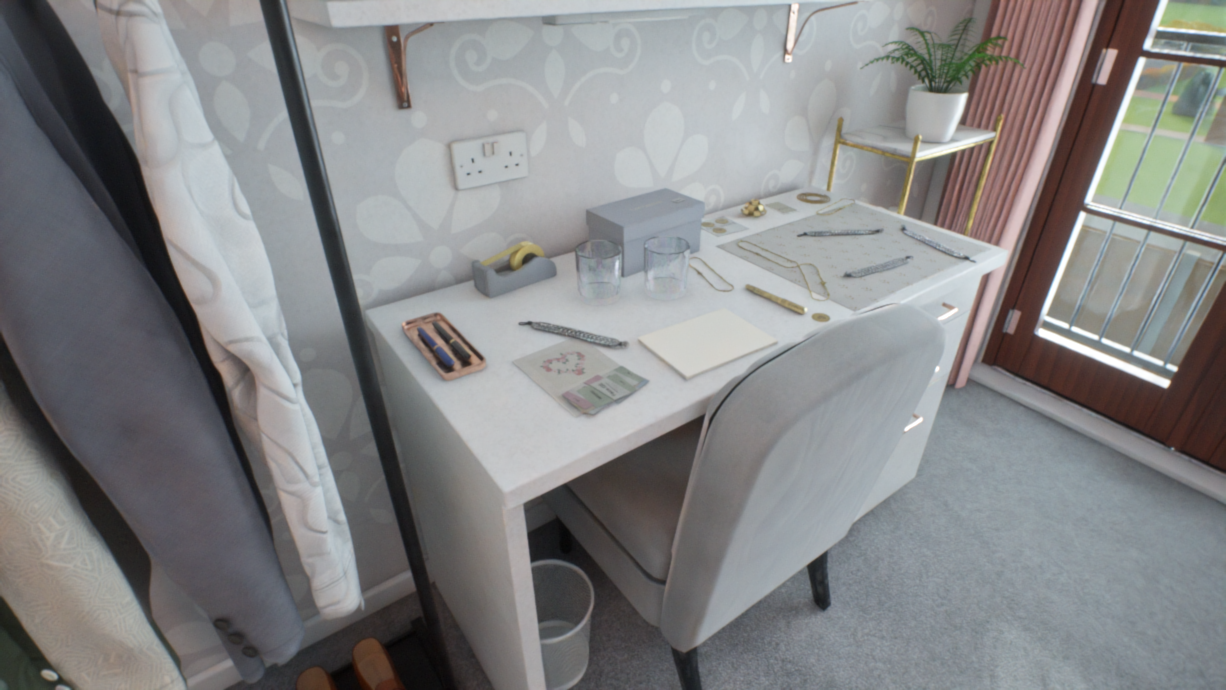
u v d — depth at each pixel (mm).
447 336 994
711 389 901
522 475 751
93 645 529
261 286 492
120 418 456
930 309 1305
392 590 1432
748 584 1094
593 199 1317
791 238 1380
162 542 521
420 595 1064
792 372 822
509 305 1113
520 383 912
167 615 1140
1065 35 1585
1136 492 1751
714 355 965
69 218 393
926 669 1314
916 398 1064
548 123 1179
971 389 2174
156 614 1127
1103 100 1738
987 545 1594
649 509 1139
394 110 1005
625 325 1055
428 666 1272
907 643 1365
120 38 395
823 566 1410
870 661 1330
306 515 578
